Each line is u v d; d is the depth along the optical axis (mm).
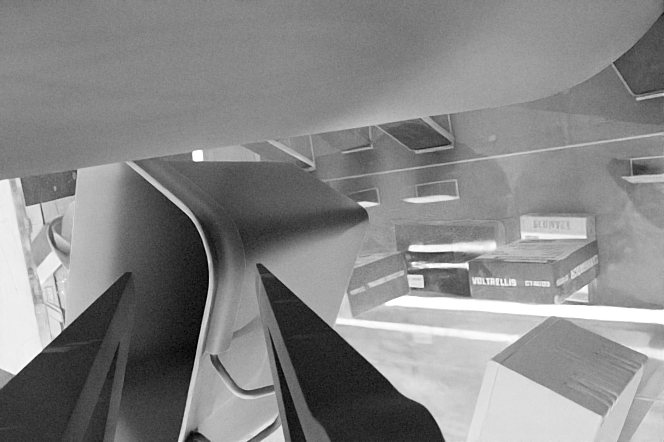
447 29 94
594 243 462
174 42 56
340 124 134
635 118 646
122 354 136
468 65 122
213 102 76
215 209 250
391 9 76
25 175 88
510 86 175
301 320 129
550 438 219
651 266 660
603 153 676
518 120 741
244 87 75
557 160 714
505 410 231
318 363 116
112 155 88
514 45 127
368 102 115
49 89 53
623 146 659
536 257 421
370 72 95
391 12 76
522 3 105
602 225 690
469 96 162
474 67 127
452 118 807
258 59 69
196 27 55
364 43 81
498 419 234
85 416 108
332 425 95
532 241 492
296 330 126
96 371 115
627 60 576
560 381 222
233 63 66
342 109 113
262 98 83
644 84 610
